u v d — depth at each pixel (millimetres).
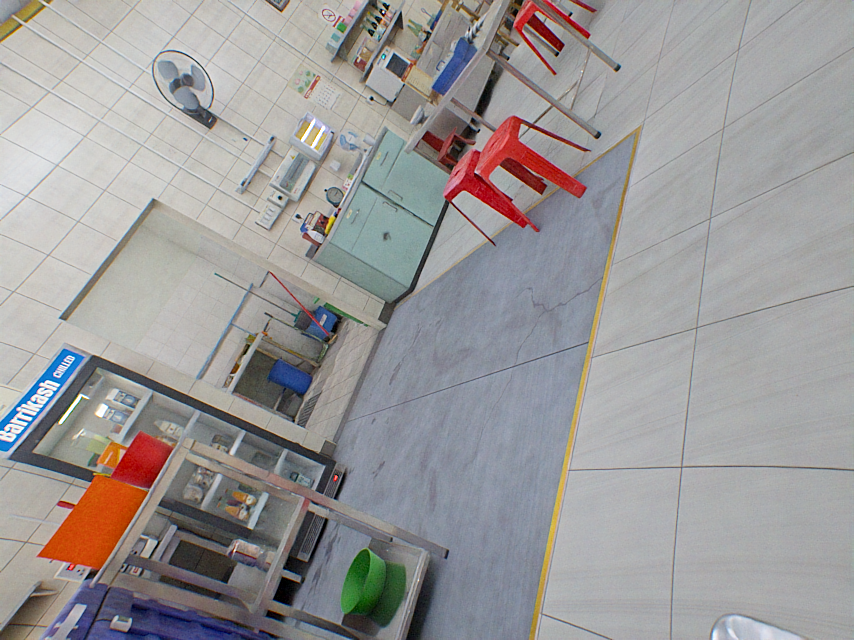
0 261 3570
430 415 2802
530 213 2984
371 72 5137
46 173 3830
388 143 4682
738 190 1618
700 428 1311
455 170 3110
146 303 6548
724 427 1257
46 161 3854
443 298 3610
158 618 1799
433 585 1993
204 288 6900
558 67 3950
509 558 1689
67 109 4018
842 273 1218
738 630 312
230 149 4484
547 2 3617
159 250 6794
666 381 1480
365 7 5518
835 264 1242
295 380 6595
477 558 1835
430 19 6001
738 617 314
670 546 1231
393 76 5091
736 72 1950
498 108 5038
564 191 2725
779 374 1210
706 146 1868
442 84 2978
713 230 1621
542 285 2412
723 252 1539
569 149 2954
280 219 4499
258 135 4637
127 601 1843
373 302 4663
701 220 1691
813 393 1133
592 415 1675
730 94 1909
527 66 4842
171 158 4240
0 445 2815
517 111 4360
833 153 1414
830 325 1177
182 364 6526
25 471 3321
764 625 304
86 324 6212
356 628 2145
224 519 3126
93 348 3631
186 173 4258
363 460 3402
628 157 2313
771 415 1179
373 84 5251
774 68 1788
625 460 1467
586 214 2386
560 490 1634
